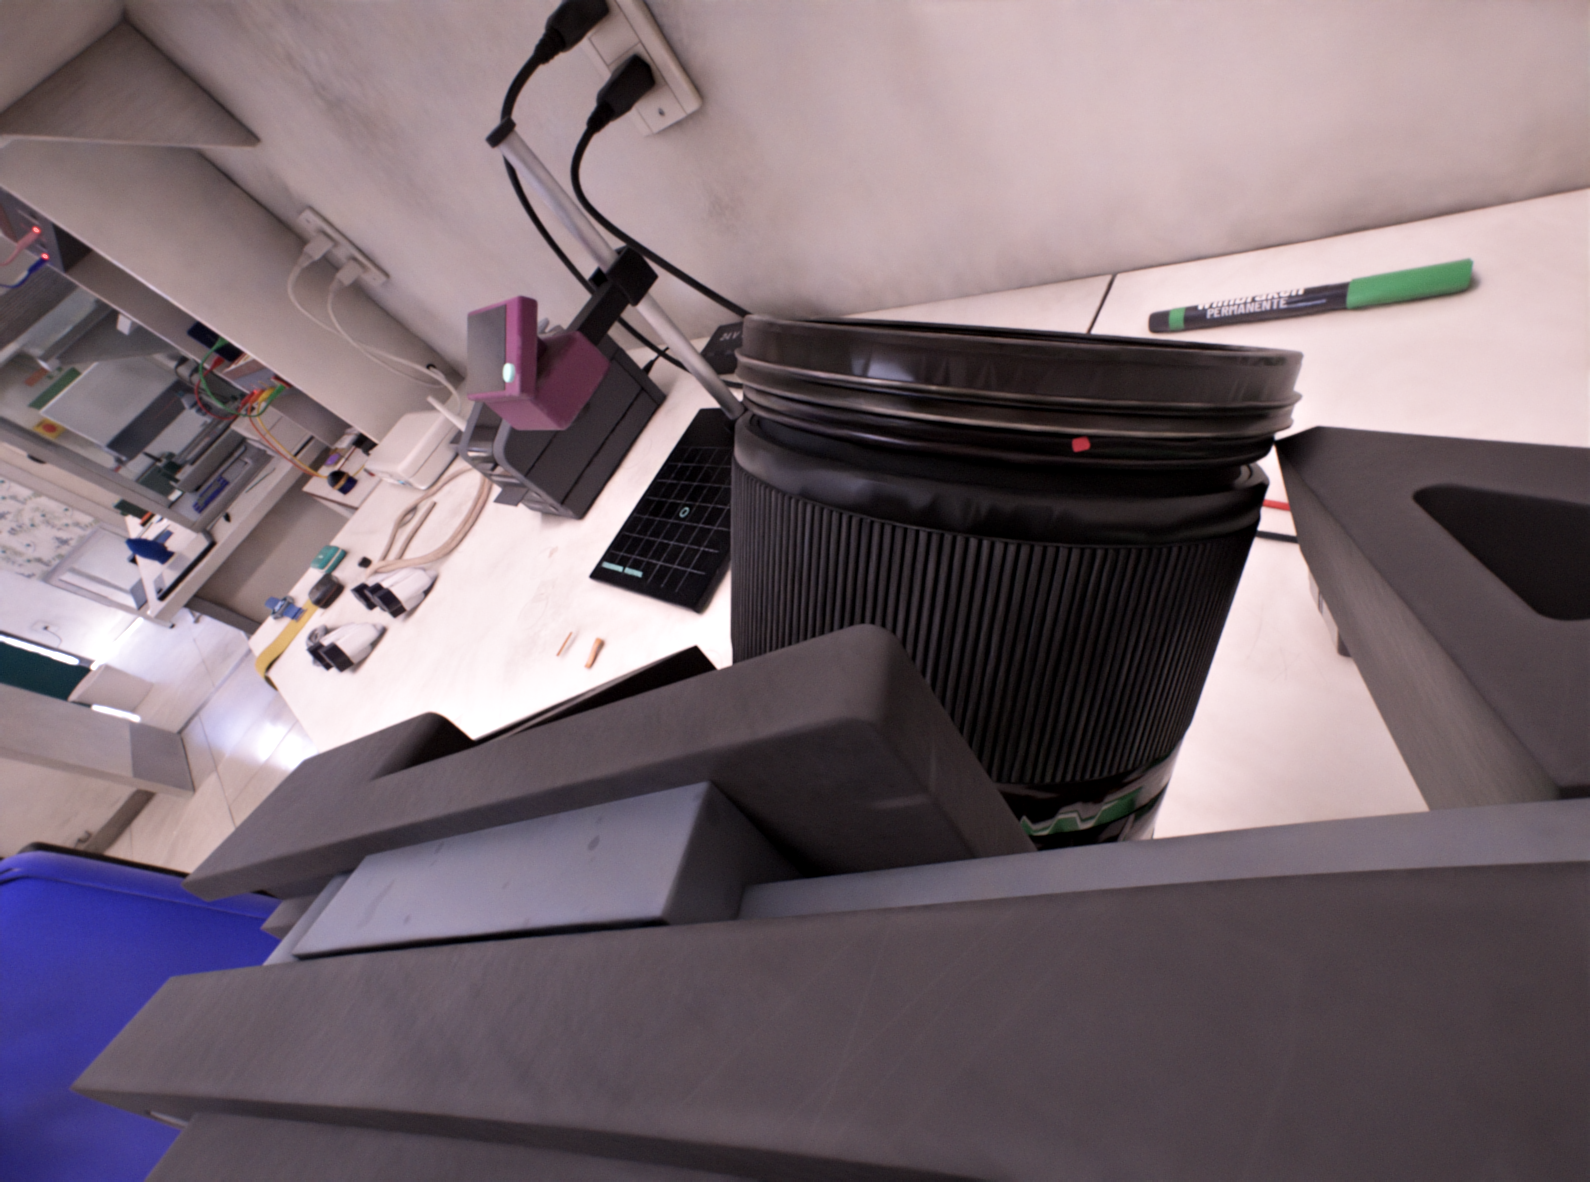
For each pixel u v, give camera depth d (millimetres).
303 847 61
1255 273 386
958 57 385
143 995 568
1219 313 371
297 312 1101
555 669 561
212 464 2009
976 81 391
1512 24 284
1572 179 315
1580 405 267
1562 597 53
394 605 769
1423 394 300
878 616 68
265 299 1071
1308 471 65
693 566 513
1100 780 73
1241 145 357
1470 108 309
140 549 1700
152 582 1682
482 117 627
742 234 593
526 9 501
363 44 623
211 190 1013
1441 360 304
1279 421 65
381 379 1197
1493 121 309
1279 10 309
